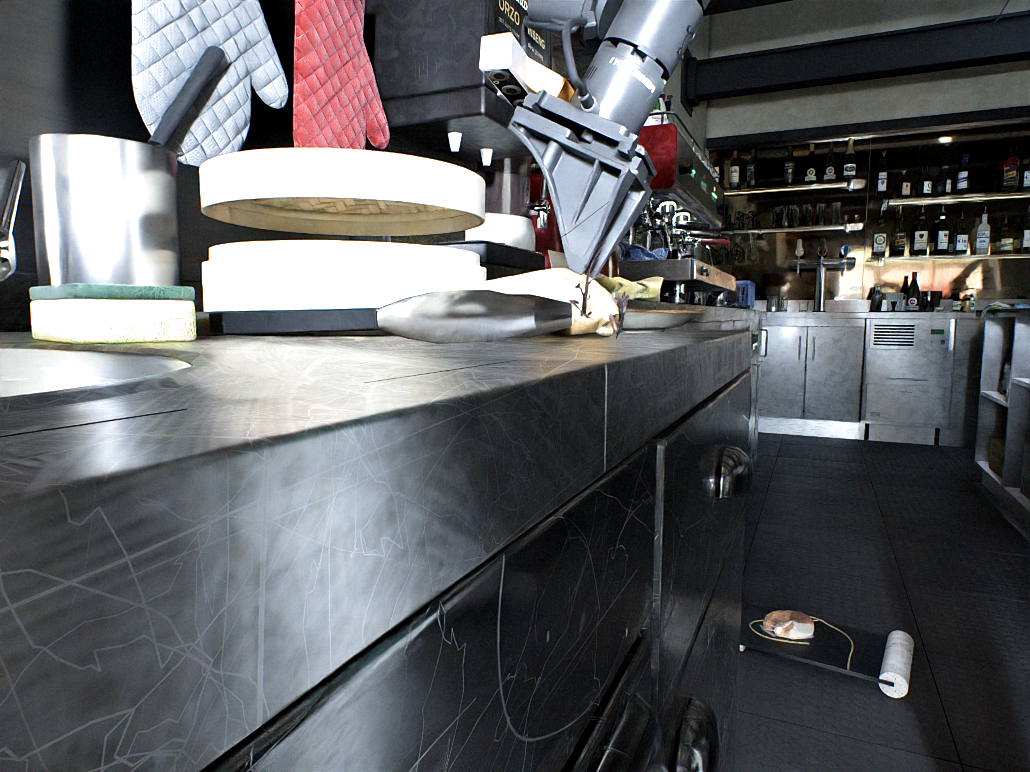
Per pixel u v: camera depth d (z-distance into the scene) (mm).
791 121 5359
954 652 1787
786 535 2731
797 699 1565
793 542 2647
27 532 63
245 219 649
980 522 2914
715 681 564
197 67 627
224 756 88
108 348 301
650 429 301
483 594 152
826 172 5158
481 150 1130
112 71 628
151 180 533
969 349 4463
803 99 5309
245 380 169
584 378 212
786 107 5365
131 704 73
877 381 4695
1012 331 3483
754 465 4001
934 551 2553
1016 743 1407
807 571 2348
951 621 1969
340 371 196
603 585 243
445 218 693
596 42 518
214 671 83
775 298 5370
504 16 972
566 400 197
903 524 2882
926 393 4595
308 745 100
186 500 78
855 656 1692
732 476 508
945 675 1673
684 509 382
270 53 715
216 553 83
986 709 1529
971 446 4567
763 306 5557
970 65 4098
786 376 4955
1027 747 1395
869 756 1364
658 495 326
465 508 142
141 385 147
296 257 489
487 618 155
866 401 4754
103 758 71
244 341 398
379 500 114
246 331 442
